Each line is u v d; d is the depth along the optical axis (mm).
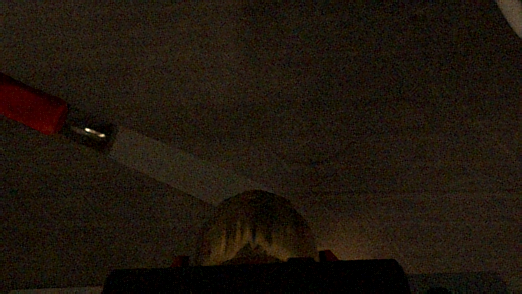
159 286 178
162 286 178
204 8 443
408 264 403
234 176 405
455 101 407
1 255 454
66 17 461
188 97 439
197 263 292
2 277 453
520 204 395
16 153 459
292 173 422
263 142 427
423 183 406
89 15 458
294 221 303
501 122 401
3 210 457
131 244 438
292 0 432
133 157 437
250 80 432
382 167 412
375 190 411
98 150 444
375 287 175
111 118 448
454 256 399
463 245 398
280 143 425
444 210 402
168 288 177
